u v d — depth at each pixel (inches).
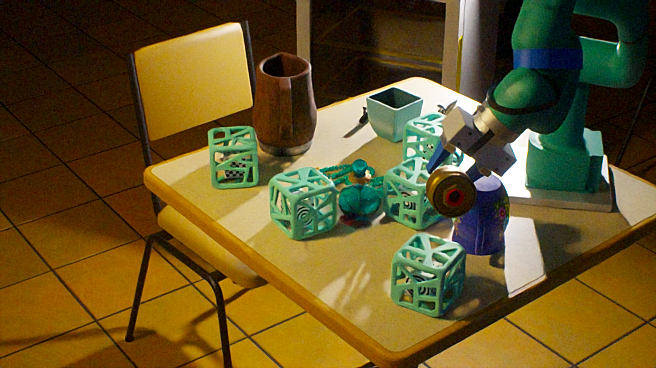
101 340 105.88
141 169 139.08
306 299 62.92
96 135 148.35
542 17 58.65
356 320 60.73
